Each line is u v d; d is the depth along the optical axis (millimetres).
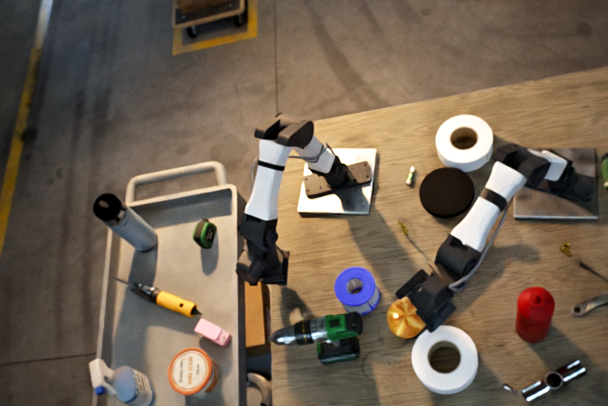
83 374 2702
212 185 2989
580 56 2825
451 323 1622
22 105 3555
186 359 1668
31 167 3322
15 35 3854
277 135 1531
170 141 3173
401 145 1898
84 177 3202
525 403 1493
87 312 2838
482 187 1773
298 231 1850
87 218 3079
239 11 3283
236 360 1673
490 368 1549
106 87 3457
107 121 3340
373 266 1745
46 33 3790
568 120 1803
